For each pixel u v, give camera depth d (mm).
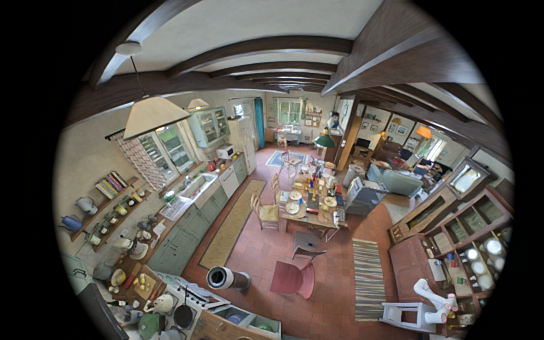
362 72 299
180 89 696
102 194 696
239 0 135
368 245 2139
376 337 968
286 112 5069
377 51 167
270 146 5593
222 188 2546
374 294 1455
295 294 1562
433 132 3355
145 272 862
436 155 3803
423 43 61
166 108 288
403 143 4331
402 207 2934
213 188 2195
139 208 1199
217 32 278
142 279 763
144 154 1083
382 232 2351
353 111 2603
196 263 1771
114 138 683
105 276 560
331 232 2394
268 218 2108
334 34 303
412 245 1427
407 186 2902
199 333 607
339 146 3498
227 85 1209
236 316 1003
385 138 4522
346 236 2318
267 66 818
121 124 759
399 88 653
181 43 278
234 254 1988
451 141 3126
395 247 1805
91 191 570
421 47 70
